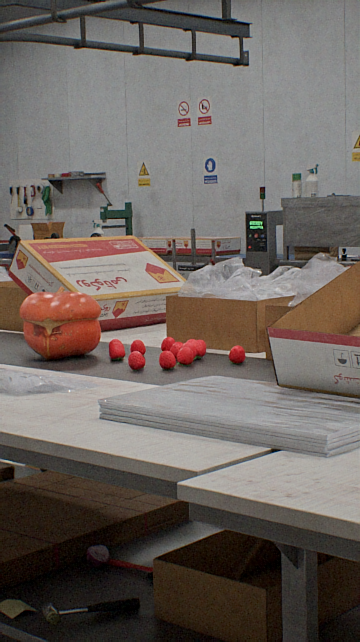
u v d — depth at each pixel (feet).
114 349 10.581
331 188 34.647
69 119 42.747
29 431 7.464
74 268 12.963
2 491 12.716
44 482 13.073
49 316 10.577
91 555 10.649
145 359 10.673
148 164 40.043
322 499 5.610
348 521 5.248
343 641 8.833
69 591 10.129
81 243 13.639
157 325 13.511
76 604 9.798
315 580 6.800
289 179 35.741
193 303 11.356
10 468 14.288
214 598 8.935
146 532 11.729
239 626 8.784
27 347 11.785
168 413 7.369
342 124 34.122
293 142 35.481
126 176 40.901
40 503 12.167
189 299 11.387
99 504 12.064
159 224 39.982
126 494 12.444
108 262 13.464
